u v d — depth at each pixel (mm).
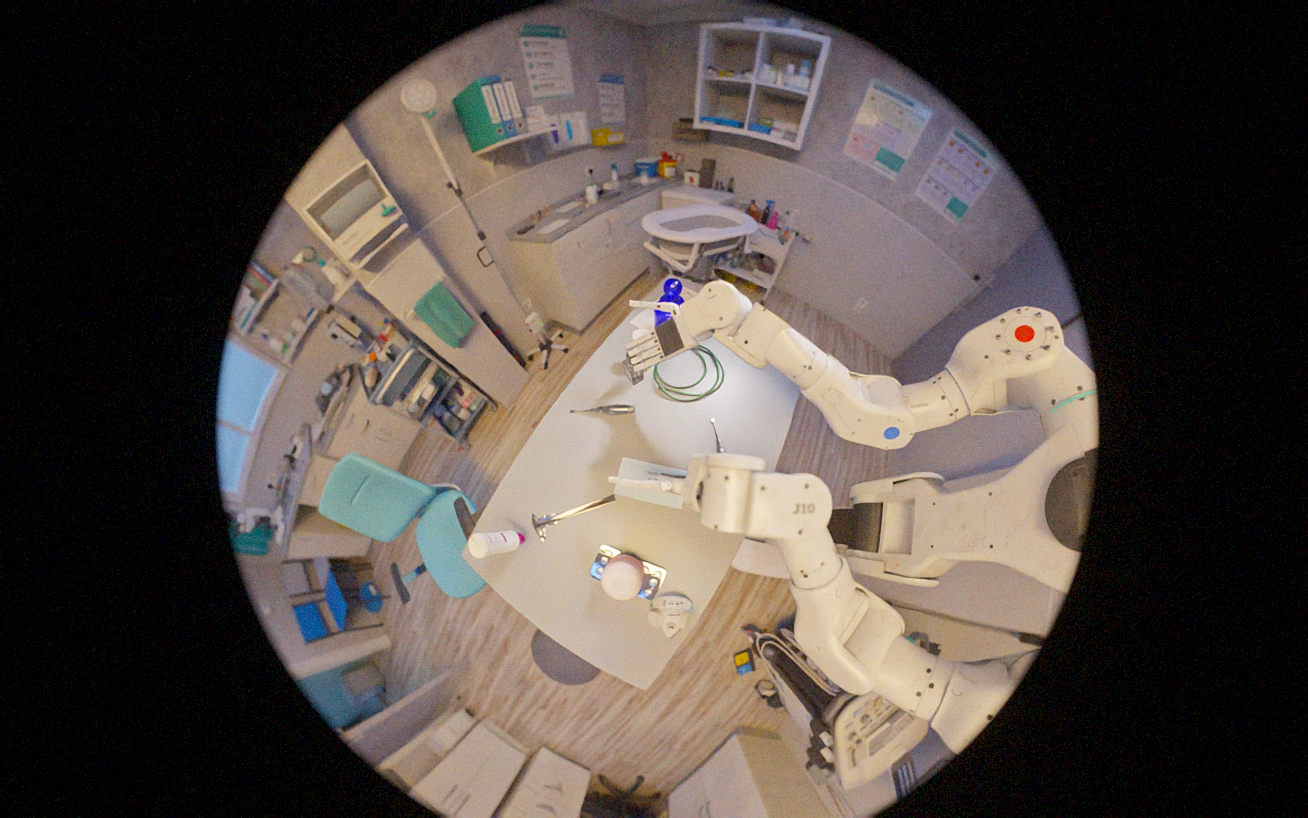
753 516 229
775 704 690
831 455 1434
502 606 1083
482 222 796
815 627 204
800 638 222
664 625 399
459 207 629
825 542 224
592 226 1121
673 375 660
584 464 572
